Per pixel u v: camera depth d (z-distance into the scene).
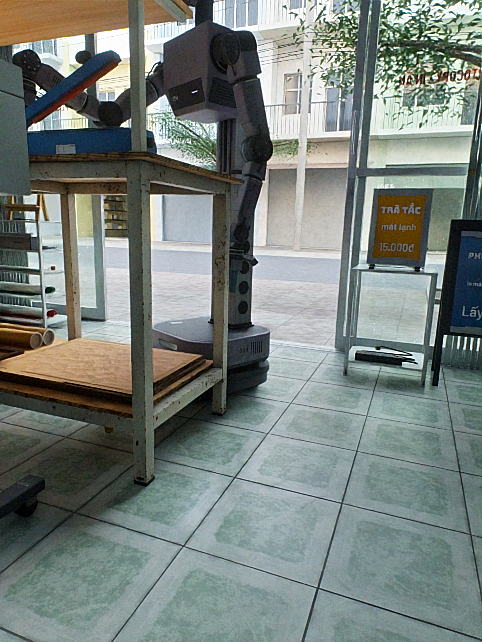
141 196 1.046
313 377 2.132
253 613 0.822
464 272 1.994
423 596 0.873
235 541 1.007
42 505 1.115
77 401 1.253
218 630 0.786
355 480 1.266
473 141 2.123
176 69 1.689
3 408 1.680
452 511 1.140
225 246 1.532
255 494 1.185
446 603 0.858
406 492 1.216
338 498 1.179
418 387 2.039
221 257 1.542
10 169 0.832
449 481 1.277
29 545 0.977
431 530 1.065
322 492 1.203
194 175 1.278
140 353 1.129
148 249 1.095
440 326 2.036
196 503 1.139
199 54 1.580
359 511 1.127
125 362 1.507
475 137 2.081
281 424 1.611
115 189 1.645
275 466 1.327
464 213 2.192
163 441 1.459
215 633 0.780
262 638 0.773
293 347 2.637
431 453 1.434
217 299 1.577
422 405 1.829
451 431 1.598
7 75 0.807
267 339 1.898
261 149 1.593
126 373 1.397
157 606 0.831
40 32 1.269
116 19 1.172
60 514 1.082
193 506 1.127
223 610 0.826
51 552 0.958
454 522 1.097
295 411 1.729
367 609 0.838
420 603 0.856
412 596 0.872
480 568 0.950
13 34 1.290
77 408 1.241
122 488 1.195
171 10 1.070
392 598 0.865
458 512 1.137
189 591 0.866
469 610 0.844
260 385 2.002
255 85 1.549
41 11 1.143
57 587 0.868
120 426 1.197
